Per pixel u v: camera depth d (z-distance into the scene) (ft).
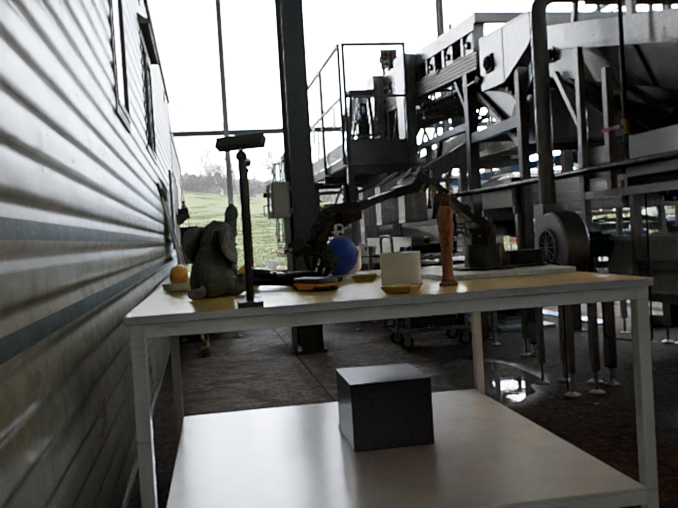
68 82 6.425
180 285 7.897
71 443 5.471
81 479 5.766
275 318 5.635
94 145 7.775
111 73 9.942
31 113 4.960
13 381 4.029
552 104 15.687
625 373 14.216
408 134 22.837
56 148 5.628
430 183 7.564
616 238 12.882
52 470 4.784
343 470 7.045
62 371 5.281
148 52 19.377
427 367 16.034
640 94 11.943
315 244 7.176
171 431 11.867
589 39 13.169
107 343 7.913
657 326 19.828
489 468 6.851
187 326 5.529
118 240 9.439
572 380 12.612
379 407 7.642
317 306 5.653
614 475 6.473
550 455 7.128
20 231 4.317
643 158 11.269
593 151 13.282
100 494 6.821
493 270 7.525
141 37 16.733
